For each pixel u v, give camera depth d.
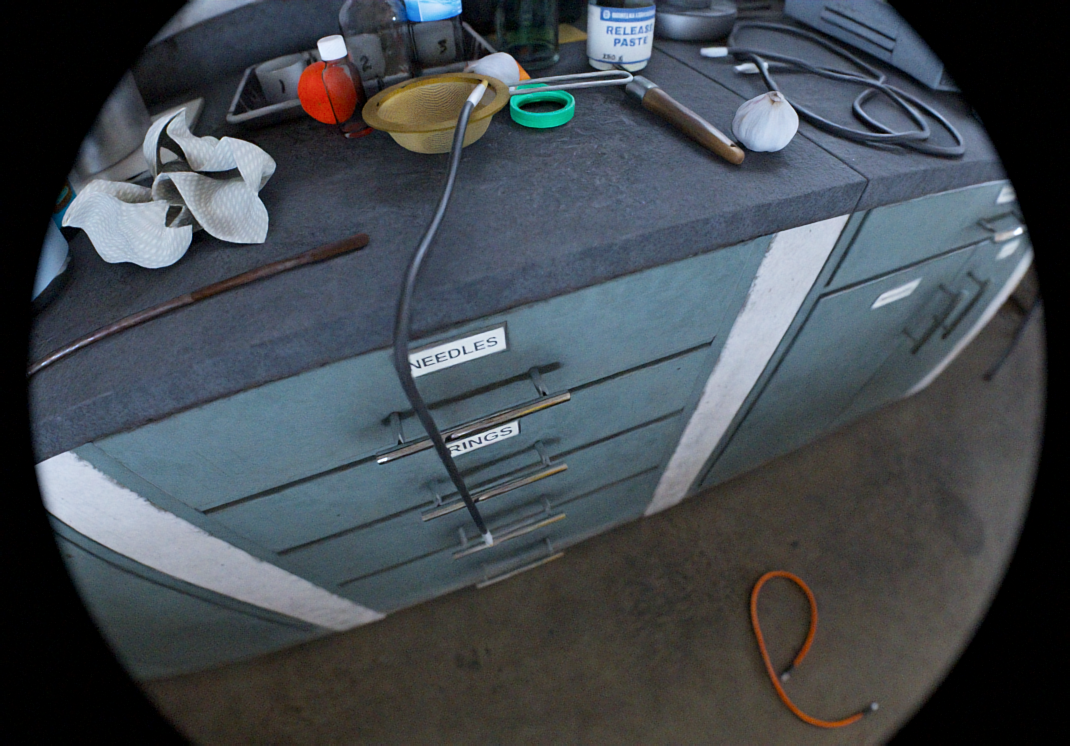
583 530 0.905
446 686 0.836
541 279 0.289
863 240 0.445
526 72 0.479
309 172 0.362
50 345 0.257
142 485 0.338
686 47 0.527
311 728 0.785
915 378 1.043
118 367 0.240
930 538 0.949
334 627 0.853
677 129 0.381
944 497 1.006
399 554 0.644
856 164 0.344
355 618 0.849
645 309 0.400
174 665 0.734
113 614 0.491
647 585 0.940
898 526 0.975
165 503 0.367
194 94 0.542
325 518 0.483
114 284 0.290
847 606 0.882
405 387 0.251
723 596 0.917
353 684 0.838
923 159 0.355
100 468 0.304
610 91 0.437
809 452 1.107
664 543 0.992
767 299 0.472
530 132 0.384
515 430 0.479
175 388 0.245
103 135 0.381
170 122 0.317
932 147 0.355
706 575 0.945
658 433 0.642
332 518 0.488
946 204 0.453
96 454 0.293
